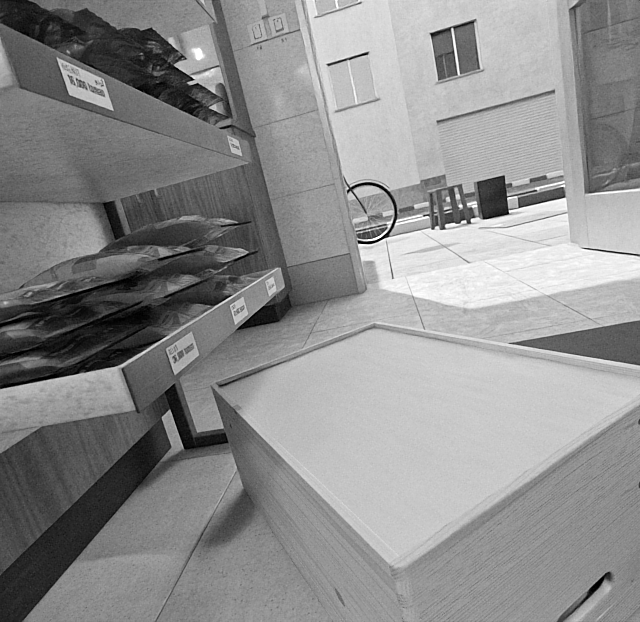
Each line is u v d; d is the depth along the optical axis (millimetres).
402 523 293
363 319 1626
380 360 618
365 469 366
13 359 342
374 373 575
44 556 586
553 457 310
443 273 2146
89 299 467
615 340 927
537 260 1927
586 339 968
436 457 358
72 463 625
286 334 1677
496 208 4477
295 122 1986
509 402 417
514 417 389
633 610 375
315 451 414
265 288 666
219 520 647
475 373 500
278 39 1905
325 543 364
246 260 1833
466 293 1645
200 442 896
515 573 296
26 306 319
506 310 1323
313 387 578
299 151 2016
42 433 586
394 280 2271
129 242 622
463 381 487
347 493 339
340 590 370
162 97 526
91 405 313
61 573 606
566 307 1220
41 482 569
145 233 620
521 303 1357
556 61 1936
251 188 1806
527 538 298
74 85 307
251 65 1945
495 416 398
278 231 2126
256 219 1797
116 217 792
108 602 539
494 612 289
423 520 291
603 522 341
